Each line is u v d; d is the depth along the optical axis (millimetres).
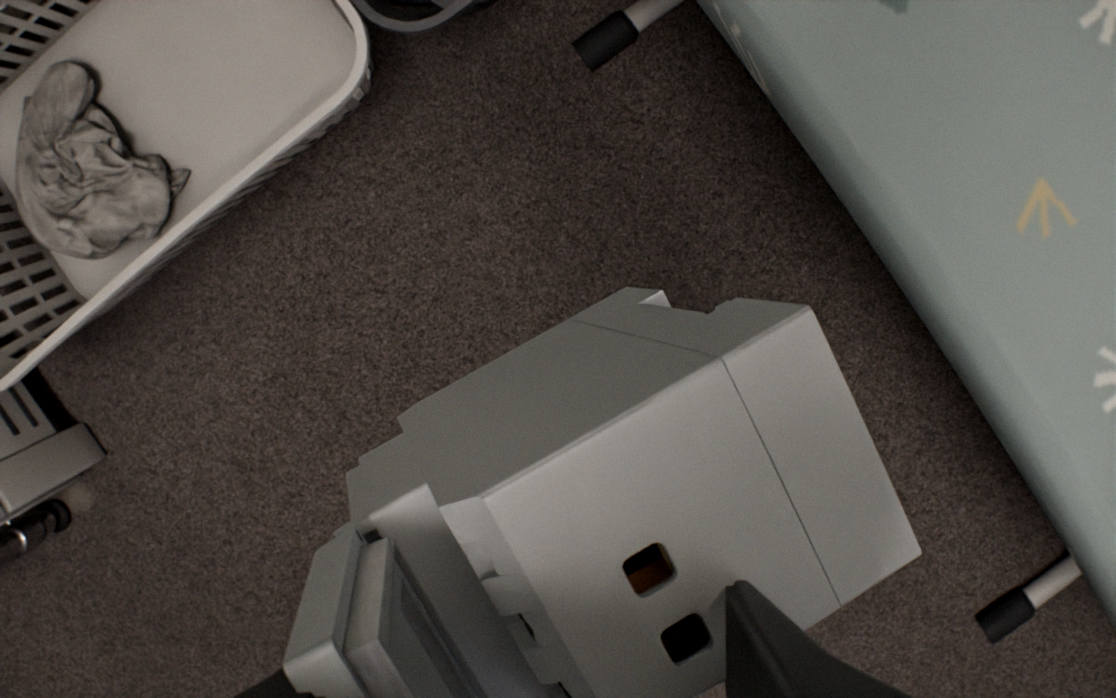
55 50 1094
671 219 1094
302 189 1106
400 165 1099
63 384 1143
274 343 1127
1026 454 250
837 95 236
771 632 117
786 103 244
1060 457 244
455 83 1087
